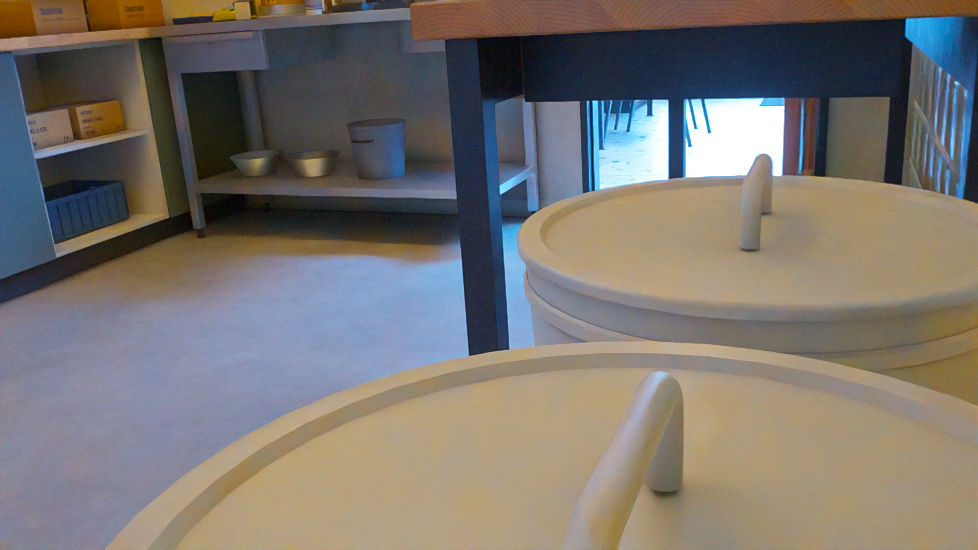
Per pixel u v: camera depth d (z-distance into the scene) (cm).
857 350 40.9
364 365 225.0
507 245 327.0
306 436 31.3
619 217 59.7
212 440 189.9
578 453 29.2
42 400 216.2
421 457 29.6
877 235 51.5
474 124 94.1
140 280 314.0
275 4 353.6
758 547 23.6
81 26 318.9
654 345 36.4
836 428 29.6
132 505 165.8
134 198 369.3
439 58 361.1
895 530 23.8
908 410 30.1
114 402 212.4
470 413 32.6
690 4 79.8
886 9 73.8
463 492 27.3
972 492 25.3
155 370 230.7
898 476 26.4
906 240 50.2
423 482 28.0
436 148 374.8
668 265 48.5
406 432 31.4
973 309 42.1
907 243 49.6
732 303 40.8
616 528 18.2
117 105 350.3
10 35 304.0
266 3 355.0
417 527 25.6
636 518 25.3
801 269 46.3
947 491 25.4
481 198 96.6
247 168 367.1
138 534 25.2
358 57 375.4
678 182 67.4
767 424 30.2
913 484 25.9
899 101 194.9
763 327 41.0
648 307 42.9
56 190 358.8
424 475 28.4
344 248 338.2
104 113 343.6
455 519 25.9
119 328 265.0
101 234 338.0
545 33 86.1
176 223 377.9
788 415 30.7
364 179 346.6
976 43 74.8
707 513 25.3
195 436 192.2
